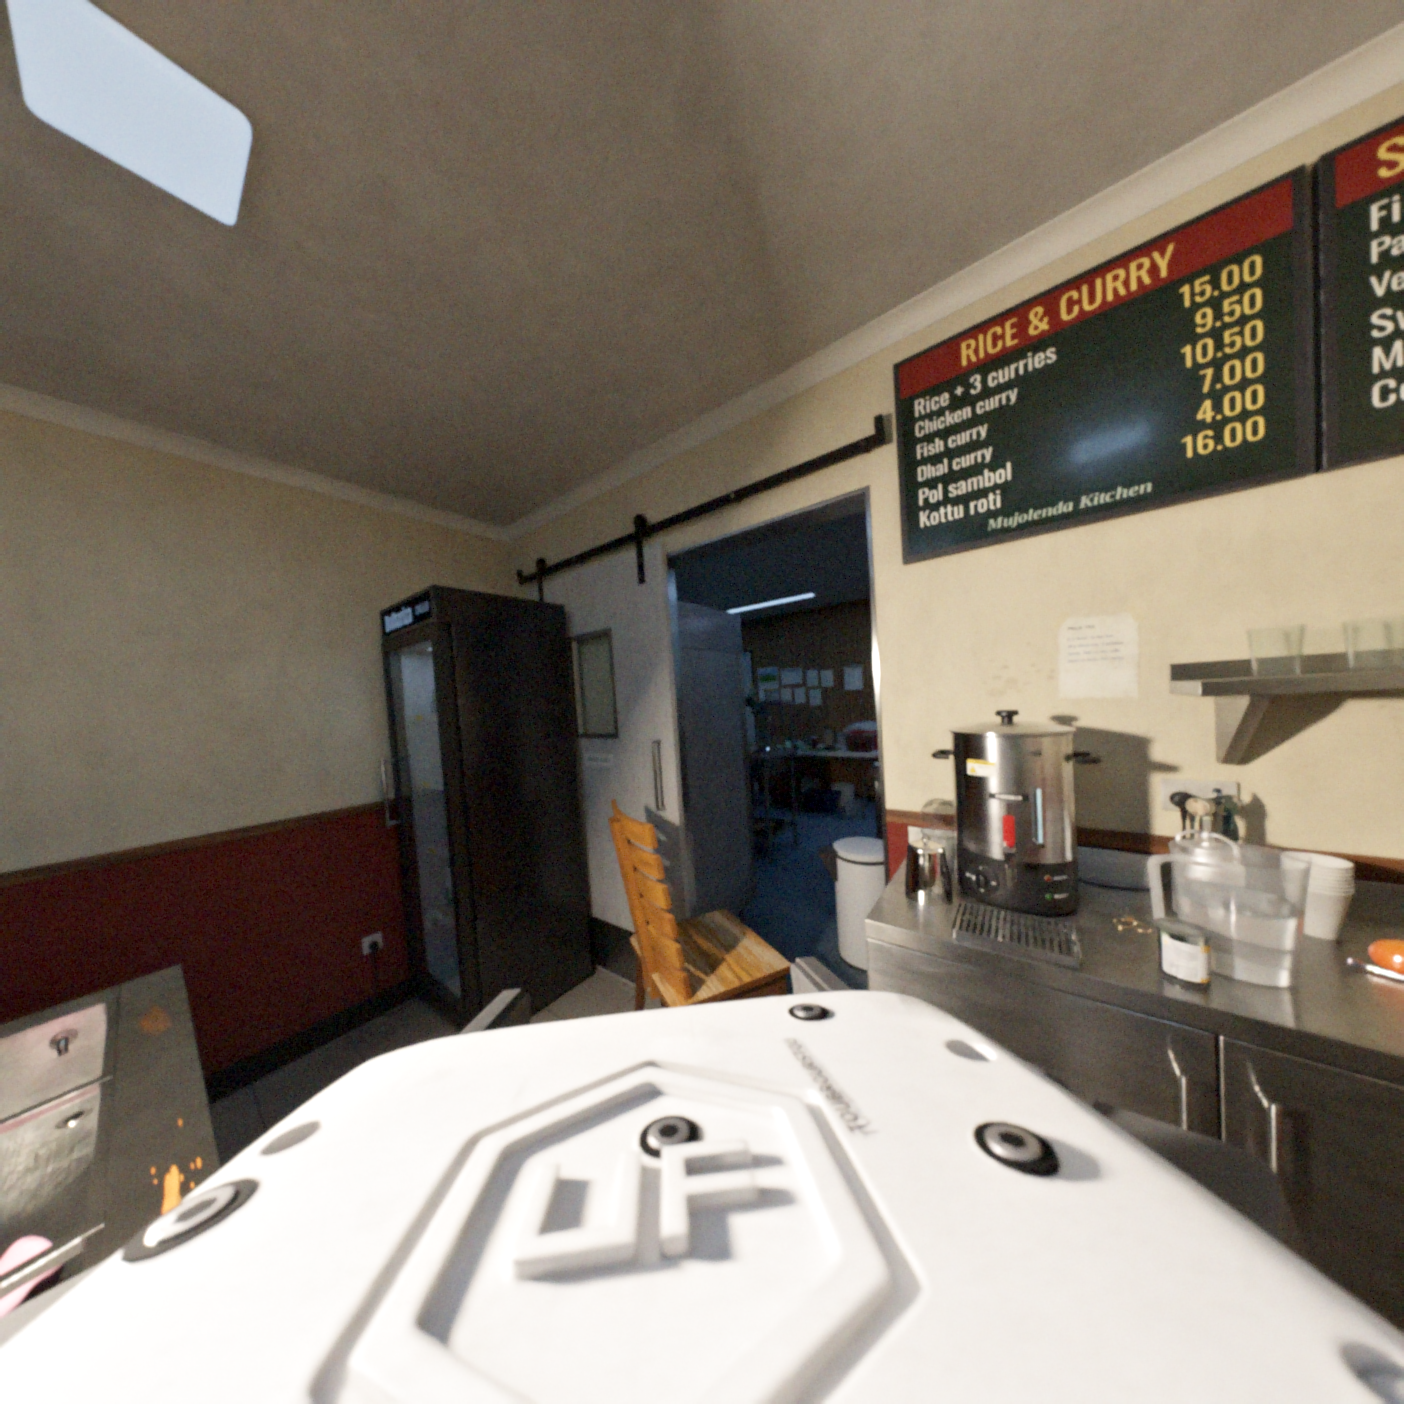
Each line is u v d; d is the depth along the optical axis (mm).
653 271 1091
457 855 1725
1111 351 1002
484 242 999
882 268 1121
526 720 1981
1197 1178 58
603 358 1355
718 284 1137
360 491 2028
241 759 1719
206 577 1660
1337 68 791
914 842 1075
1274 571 900
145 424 1516
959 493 1199
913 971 918
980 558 1205
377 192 891
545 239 1001
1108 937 850
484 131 808
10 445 1344
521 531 2535
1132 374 984
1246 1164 60
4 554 1331
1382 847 844
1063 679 1114
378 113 775
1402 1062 560
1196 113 848
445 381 1408
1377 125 796
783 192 937
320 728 1914
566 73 741
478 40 698
